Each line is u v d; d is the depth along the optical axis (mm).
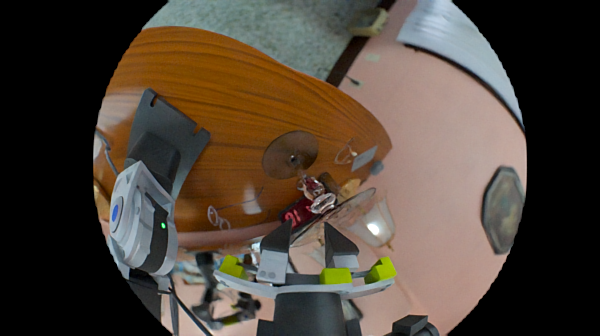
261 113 174
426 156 464
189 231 247
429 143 450
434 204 414
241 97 141
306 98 192
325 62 849
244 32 435
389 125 613
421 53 375
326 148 310
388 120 616
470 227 225
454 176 345
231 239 345
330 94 207
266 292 64
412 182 516
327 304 52
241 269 79
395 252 522
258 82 139
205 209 235
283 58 698
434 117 416
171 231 66
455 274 189
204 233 301
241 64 111
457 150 333
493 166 153
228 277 63
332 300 56
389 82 584
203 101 114
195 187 186
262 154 227
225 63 99
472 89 193
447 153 377
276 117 191
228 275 65
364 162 494
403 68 497
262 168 250
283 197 368
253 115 169
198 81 94
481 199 204
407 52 444
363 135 354
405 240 497
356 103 252
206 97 114
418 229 456
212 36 64
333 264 91
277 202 371
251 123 176
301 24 532
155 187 73
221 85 115
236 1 216
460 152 320
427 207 441
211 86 109
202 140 139
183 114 104
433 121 423
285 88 164
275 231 120
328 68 898
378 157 551
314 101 203
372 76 664
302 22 522
